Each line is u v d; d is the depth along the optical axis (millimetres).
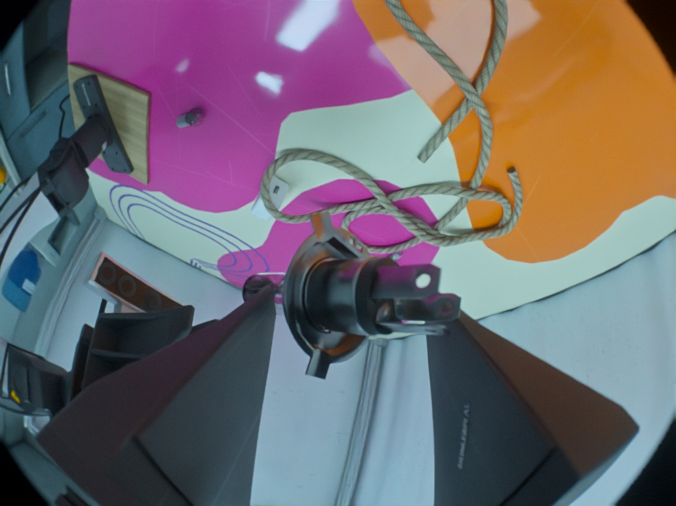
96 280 124
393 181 307
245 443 58
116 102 242
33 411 73
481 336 53
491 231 315
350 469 619
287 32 179
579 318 351
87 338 103
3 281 678
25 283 777
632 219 210
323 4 153
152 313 108
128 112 258
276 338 731
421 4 137
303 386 717
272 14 164
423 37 155
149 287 163
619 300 277
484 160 236
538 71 146
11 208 147
